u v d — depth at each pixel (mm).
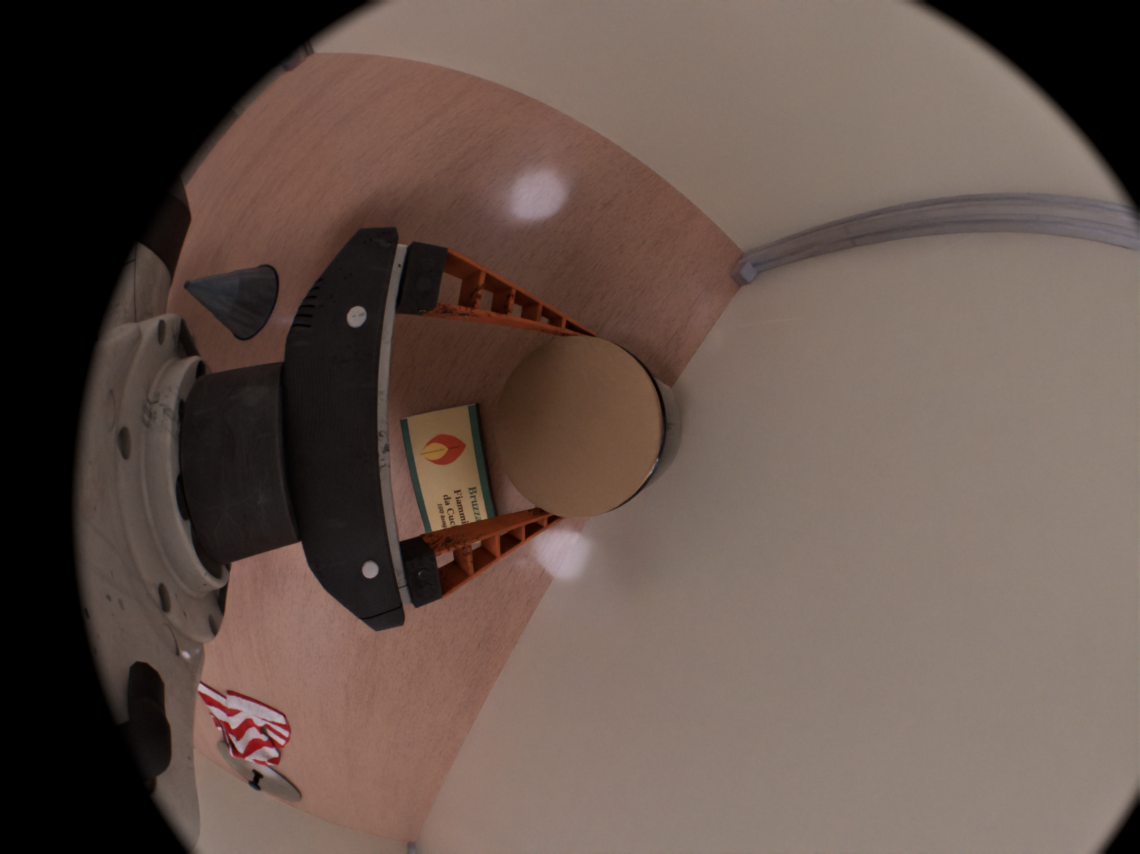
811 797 71
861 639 89
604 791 135
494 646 308
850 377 137
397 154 111
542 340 237
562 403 133
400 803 325
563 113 150
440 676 292
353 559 69
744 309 256
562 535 300
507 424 142
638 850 99
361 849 263
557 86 114
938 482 87
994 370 73
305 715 219
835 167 119
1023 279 56
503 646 312
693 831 91
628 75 97
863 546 104
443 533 115
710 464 199
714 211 232
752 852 70
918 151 65
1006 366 68
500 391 238
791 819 70
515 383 136
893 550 93
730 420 202
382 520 76
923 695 64
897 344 118
